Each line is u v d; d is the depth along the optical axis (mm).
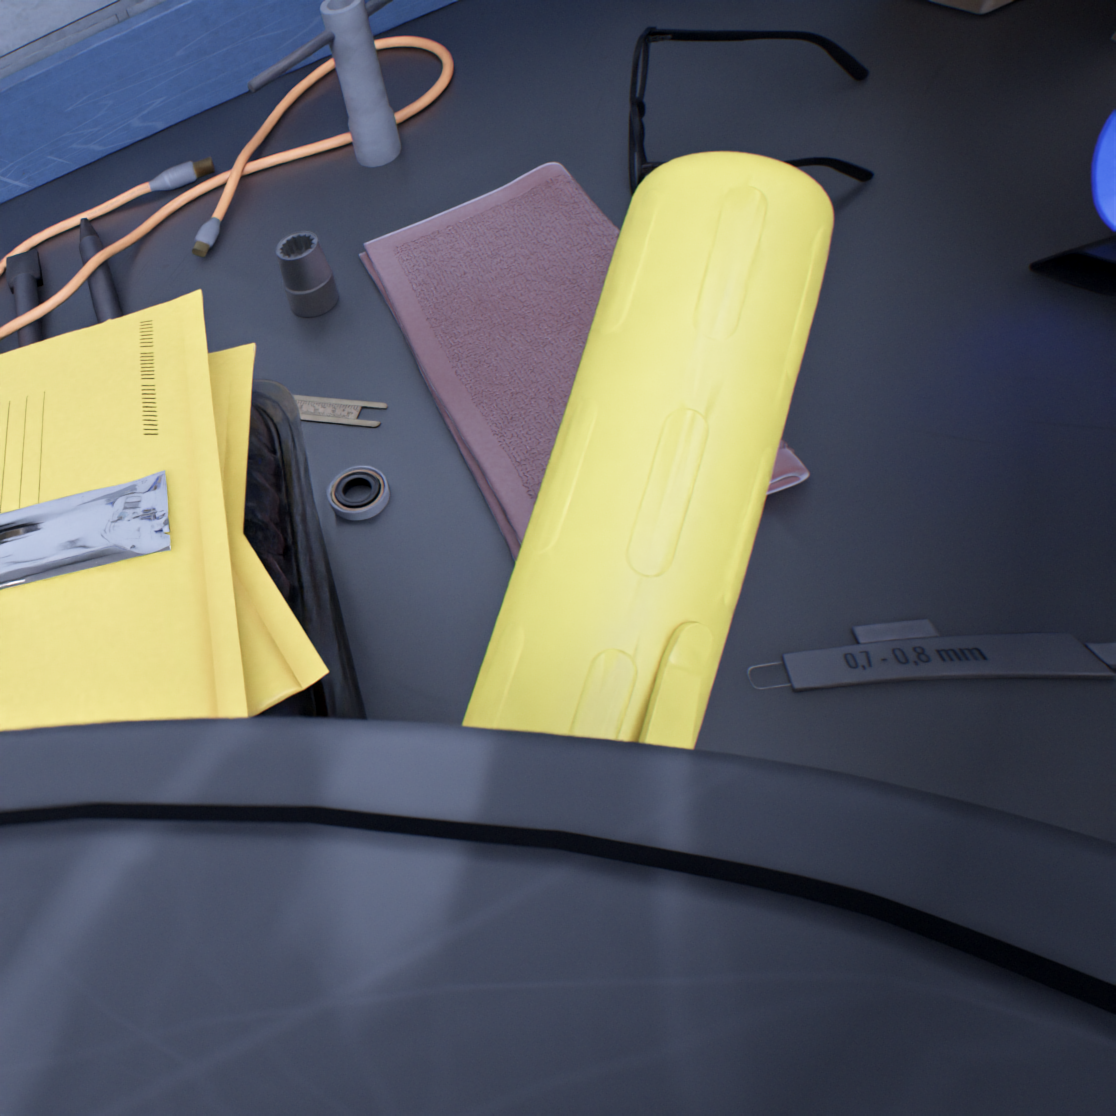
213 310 672
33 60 804
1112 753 349
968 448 420
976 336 449
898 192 512
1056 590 380
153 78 803
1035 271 458
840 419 449
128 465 389
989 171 500
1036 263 457
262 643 329
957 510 406
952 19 570
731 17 645
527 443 500
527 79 689
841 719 376
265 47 794
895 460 428
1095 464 403
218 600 338
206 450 382
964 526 402
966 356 445
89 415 416
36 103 807
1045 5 553
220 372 429
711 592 177
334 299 626
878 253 494
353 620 490
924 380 445
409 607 482
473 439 513
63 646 347
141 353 430
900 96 550
